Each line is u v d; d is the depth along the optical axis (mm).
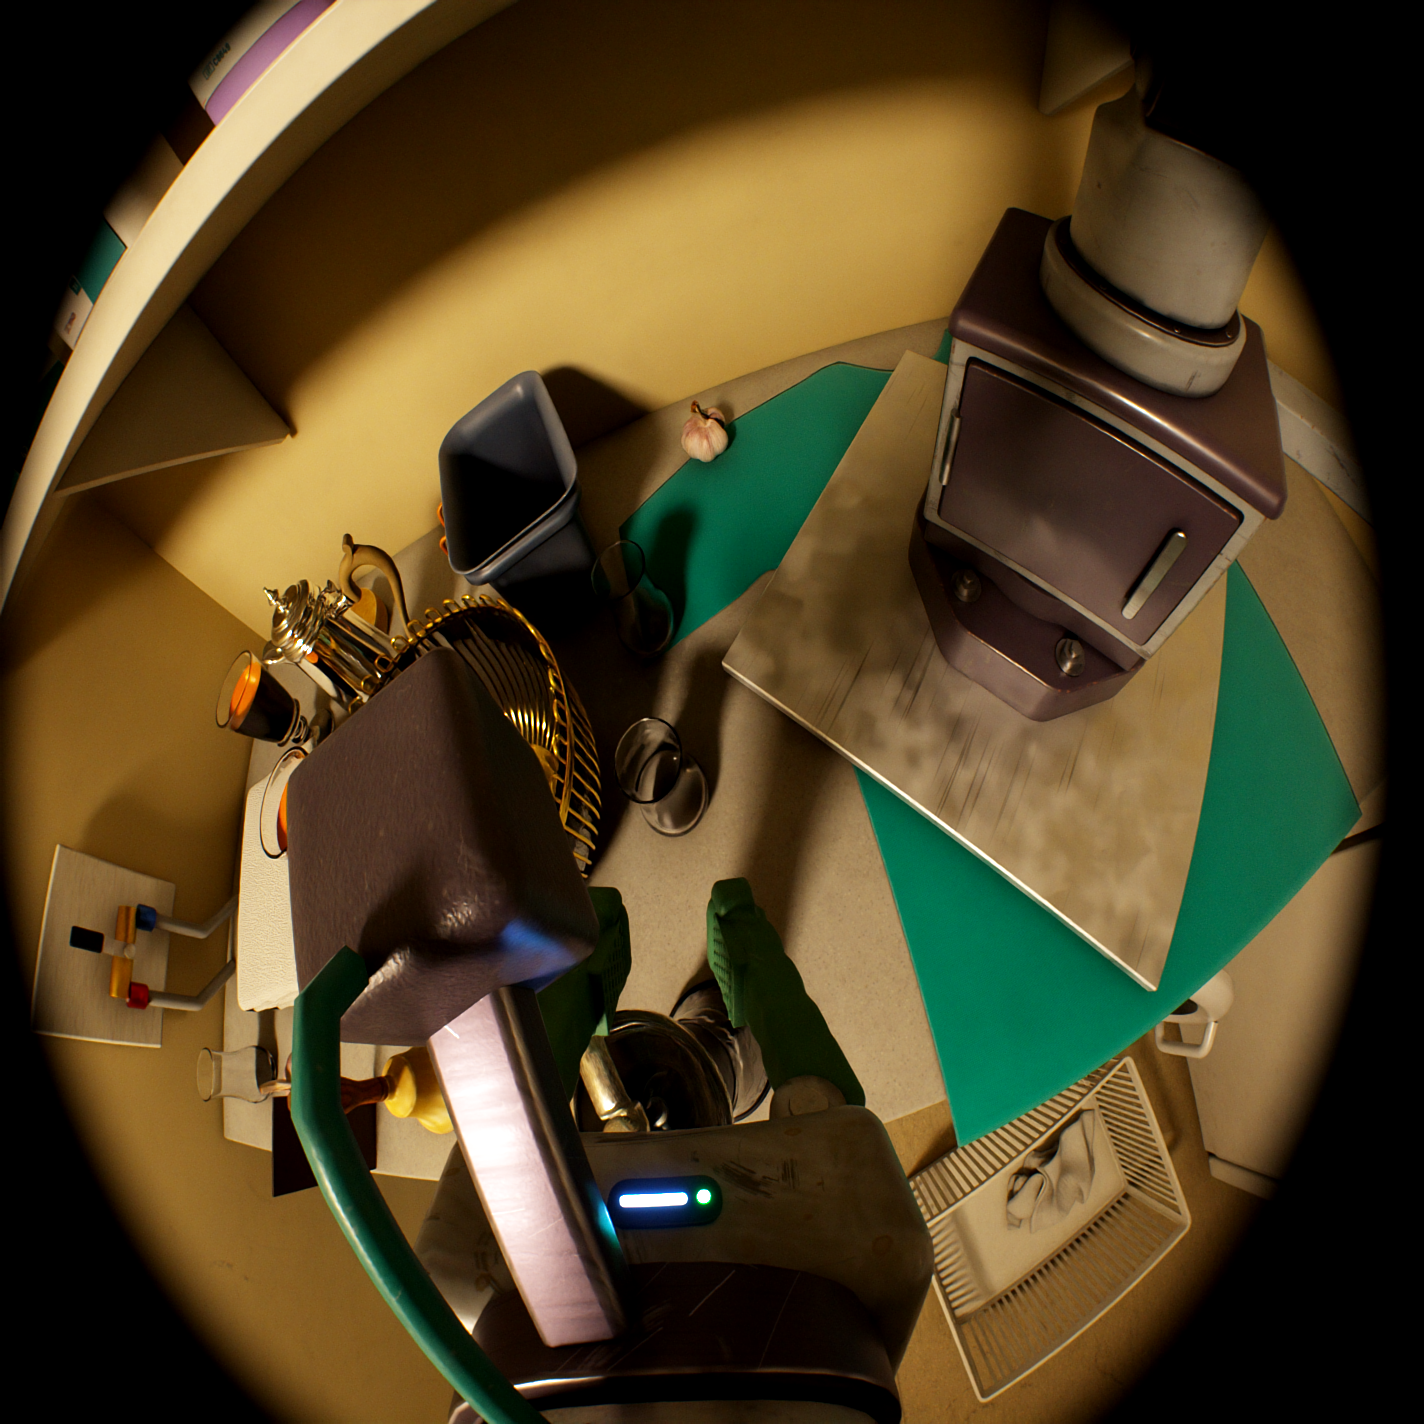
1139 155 103
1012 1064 261
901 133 356
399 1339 495
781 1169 66
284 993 363
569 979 139
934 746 342
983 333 199
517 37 253
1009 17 251
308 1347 358
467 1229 54
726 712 415
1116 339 156
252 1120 385
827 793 369
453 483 427
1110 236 138
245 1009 370
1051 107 298
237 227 226
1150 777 281
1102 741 302
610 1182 65
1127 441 176
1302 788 234
